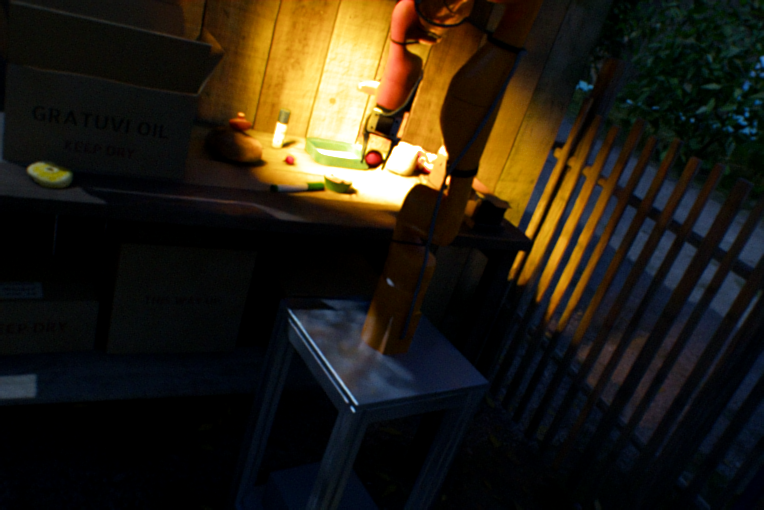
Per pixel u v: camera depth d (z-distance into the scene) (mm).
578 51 2086
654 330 1856
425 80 1909
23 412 1747
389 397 1132
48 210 1103
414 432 2160
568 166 2252
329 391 1165
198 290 1501
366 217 1445
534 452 2258
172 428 1856
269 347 1357
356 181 1639
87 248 1745
